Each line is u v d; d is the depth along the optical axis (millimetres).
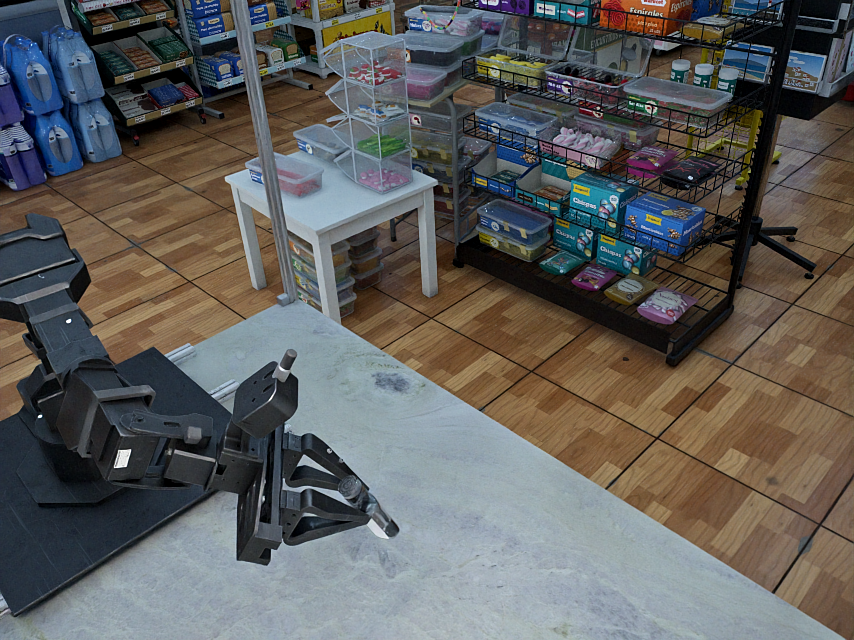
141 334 2640
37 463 1090
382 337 2556
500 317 2621
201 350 1360
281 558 974
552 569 940
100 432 589
